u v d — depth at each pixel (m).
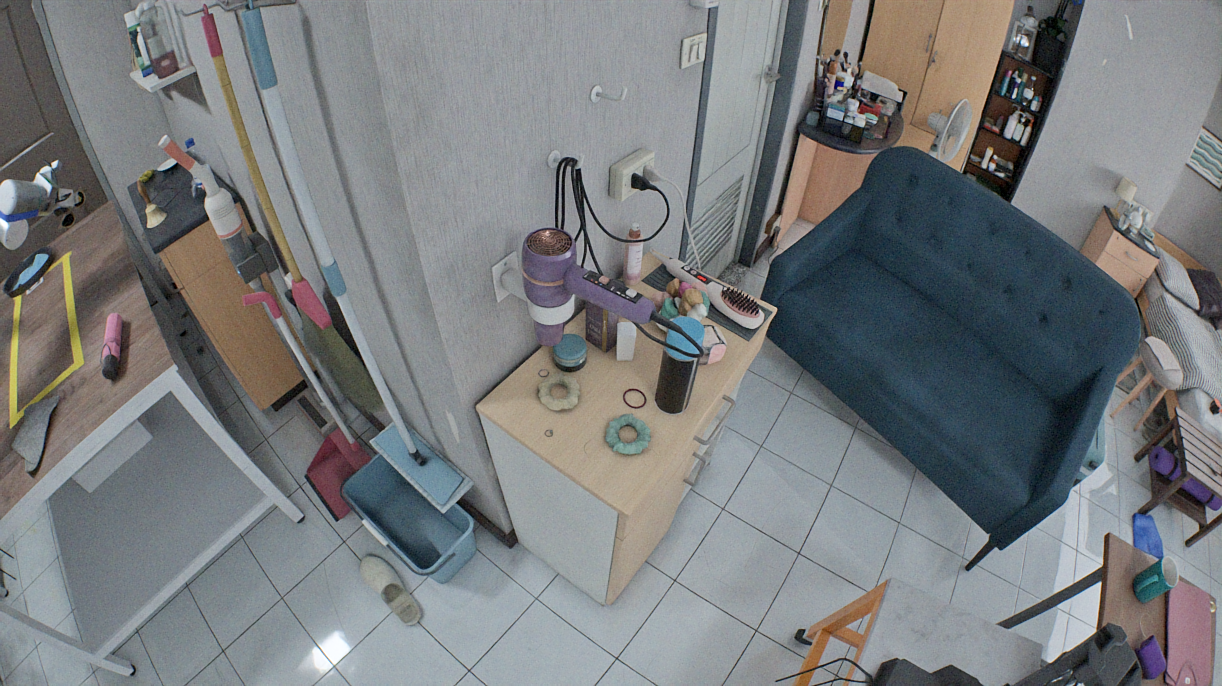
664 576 1.394
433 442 1.303
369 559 1.361
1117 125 1.891
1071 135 2.189
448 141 0.638
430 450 1.316
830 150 2.429
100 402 0.820
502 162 0.742
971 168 3.084
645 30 0.871
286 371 1.771
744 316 1.066
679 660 1.204
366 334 1.131
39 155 1.380
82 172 1.624
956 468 1.217
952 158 2.787
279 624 1.212
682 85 1.083
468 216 0.737
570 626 1.287
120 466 1.304
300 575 1.342
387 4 0.465
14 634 0.856
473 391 0.952
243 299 1.050
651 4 0.845
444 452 1.285
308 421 1.770
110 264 1.213
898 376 1.378
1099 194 2.210
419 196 0.642
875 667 0.707
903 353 1.427
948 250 1.506
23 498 0.610
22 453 0.665
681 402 0.903
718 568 1.404
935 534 1.402
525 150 0.771
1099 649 0.324
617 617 1.305
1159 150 1.710
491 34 0.603
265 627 1.196
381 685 1.122
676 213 1.379
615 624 1.290
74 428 0.760
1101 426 1.383
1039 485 1.019
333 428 1.730
